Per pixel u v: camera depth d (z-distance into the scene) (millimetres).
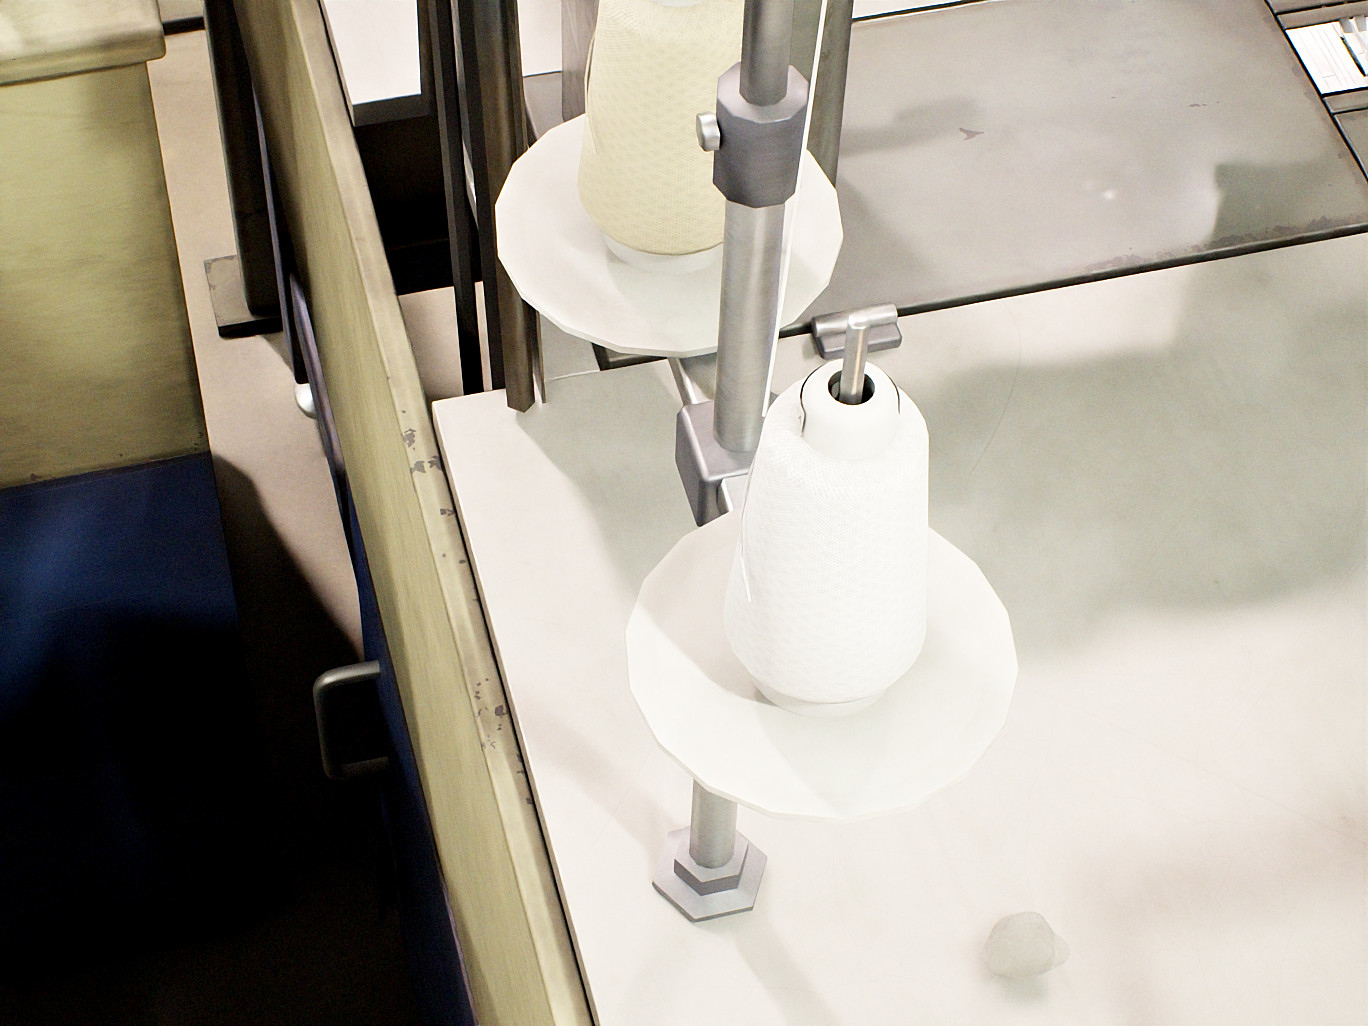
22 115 1349
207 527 1625
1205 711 1094
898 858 1050
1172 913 1038
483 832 1161
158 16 1324
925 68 1308
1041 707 1093
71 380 1501
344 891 2067
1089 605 1124
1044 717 1090
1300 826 1063
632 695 778
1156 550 1142
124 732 1761
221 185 2504
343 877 2074
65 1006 2004
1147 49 1319
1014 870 1048
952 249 1237
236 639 1715
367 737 2150
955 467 1166
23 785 1778
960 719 776
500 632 1109
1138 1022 1011
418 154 2196
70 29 1315
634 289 871
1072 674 1103
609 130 833
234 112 2212
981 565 1135
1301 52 1320
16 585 1622
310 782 2124
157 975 2021
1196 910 1039
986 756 1079
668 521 1145
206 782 1827
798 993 1015
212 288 2412
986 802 1066
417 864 1588
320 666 2189
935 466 1166
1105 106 1295
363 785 2123
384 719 1637
